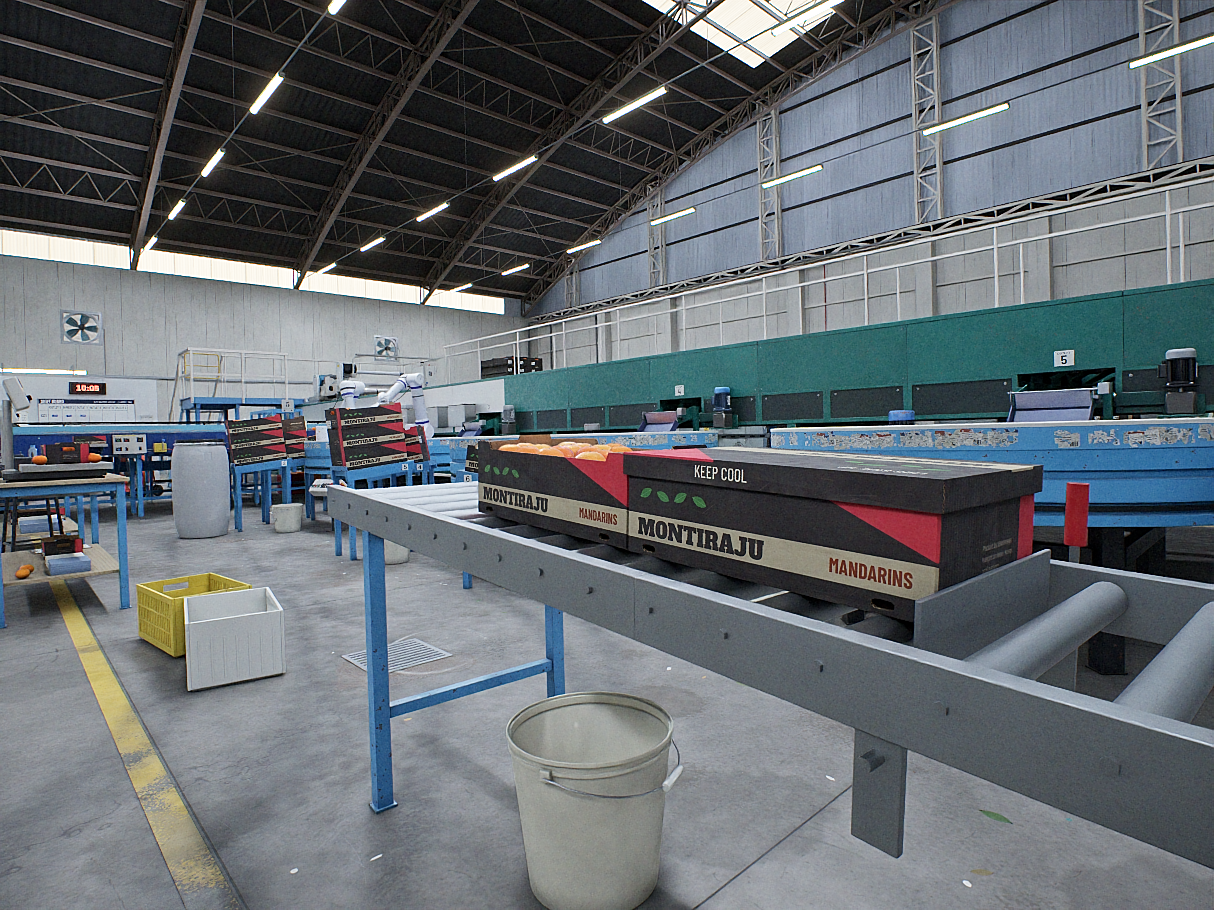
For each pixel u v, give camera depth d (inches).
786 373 208.13
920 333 177.91
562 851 48.79
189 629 95.60
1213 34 374.31
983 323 166.50
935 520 28.16
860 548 30.84
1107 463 82.49
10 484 132.83
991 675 22.22
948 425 90.18
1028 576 34.67
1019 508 34.16
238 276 885.97
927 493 28.16
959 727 22.56
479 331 1139.05
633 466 42.29
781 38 740.99
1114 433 82.13
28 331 736.60
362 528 65.40
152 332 817.62
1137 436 81.65
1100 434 82.51
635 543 42.72
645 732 58.13
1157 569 120.35
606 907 49.09
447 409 359.34
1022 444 85.59
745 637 29.52
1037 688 21.17
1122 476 82.61
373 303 1011.45
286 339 925.62
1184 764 17.95
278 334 918.44
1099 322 148.86
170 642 112.54
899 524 29.38
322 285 961.55
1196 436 81.12
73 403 478.84
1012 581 33.18
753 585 38.27
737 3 678.72
